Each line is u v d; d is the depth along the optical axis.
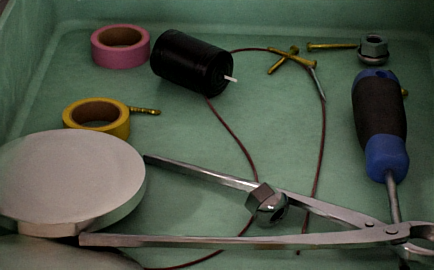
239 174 0.698
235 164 0.707
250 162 0.707
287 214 0.662
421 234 0.625
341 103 0.772
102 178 0.650
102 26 0.869
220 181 0.680
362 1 0.845
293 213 0.663
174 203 0.671
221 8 0.857
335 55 0.831
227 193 0.680
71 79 0.800
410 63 0.821
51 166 0.660
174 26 0.866
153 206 0.669
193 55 0.764
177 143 0.728
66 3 0.861
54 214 0.620
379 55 0.810
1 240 0.608
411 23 0.852
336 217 0.639
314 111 0.763
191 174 0.690
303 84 0.794
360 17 0.852
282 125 0.747
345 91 0.786
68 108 0.736
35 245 0.607
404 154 0.679
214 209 0.666
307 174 0.698
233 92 0.784
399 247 0.609
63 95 0.780
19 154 0.671
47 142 0.683
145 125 0.747
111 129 0.715
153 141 0.730
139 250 0.633
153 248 0.634
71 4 0.863
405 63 0.821
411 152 0.719
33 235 0.618
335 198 0.676
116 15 0.866
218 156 0.715
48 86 0.791
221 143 0.728
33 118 0.754
